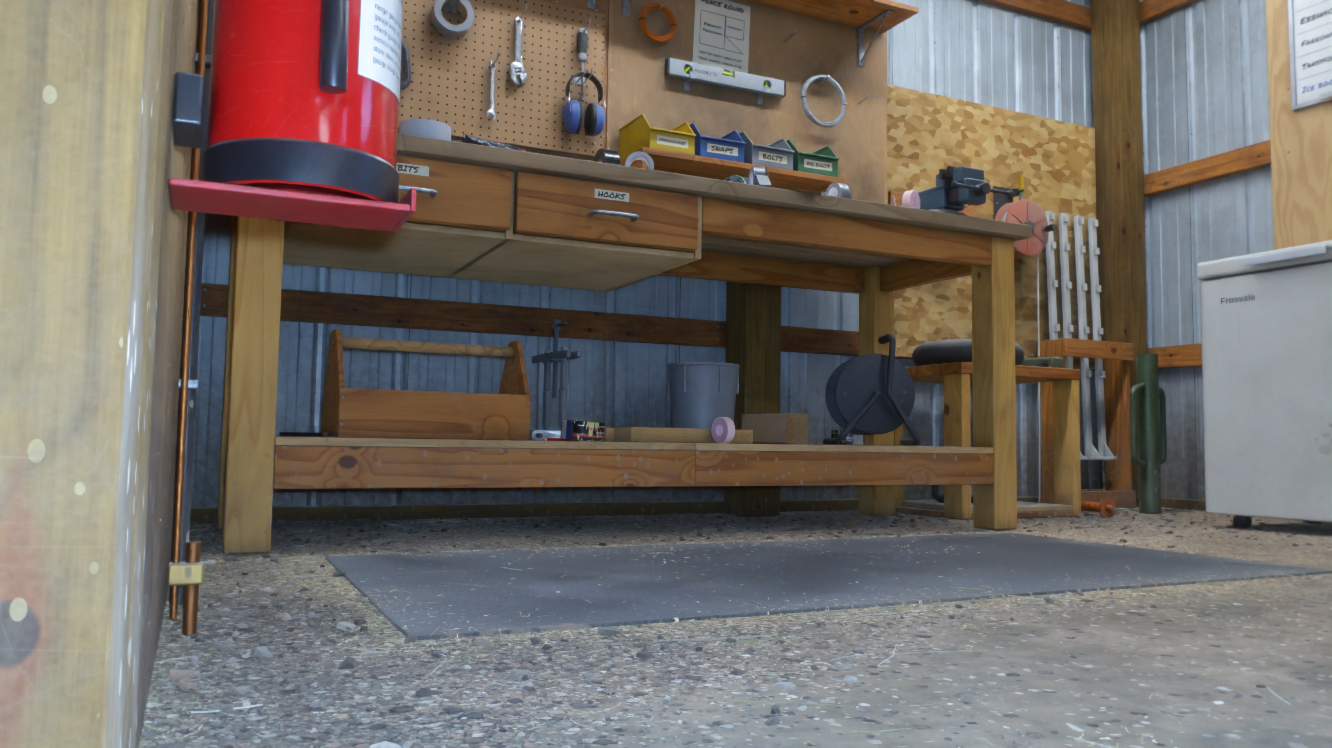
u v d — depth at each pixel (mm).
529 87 2975
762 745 783
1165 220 4132
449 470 2180
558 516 3080
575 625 1271
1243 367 3005
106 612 400
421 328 2977
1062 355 3872
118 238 409
